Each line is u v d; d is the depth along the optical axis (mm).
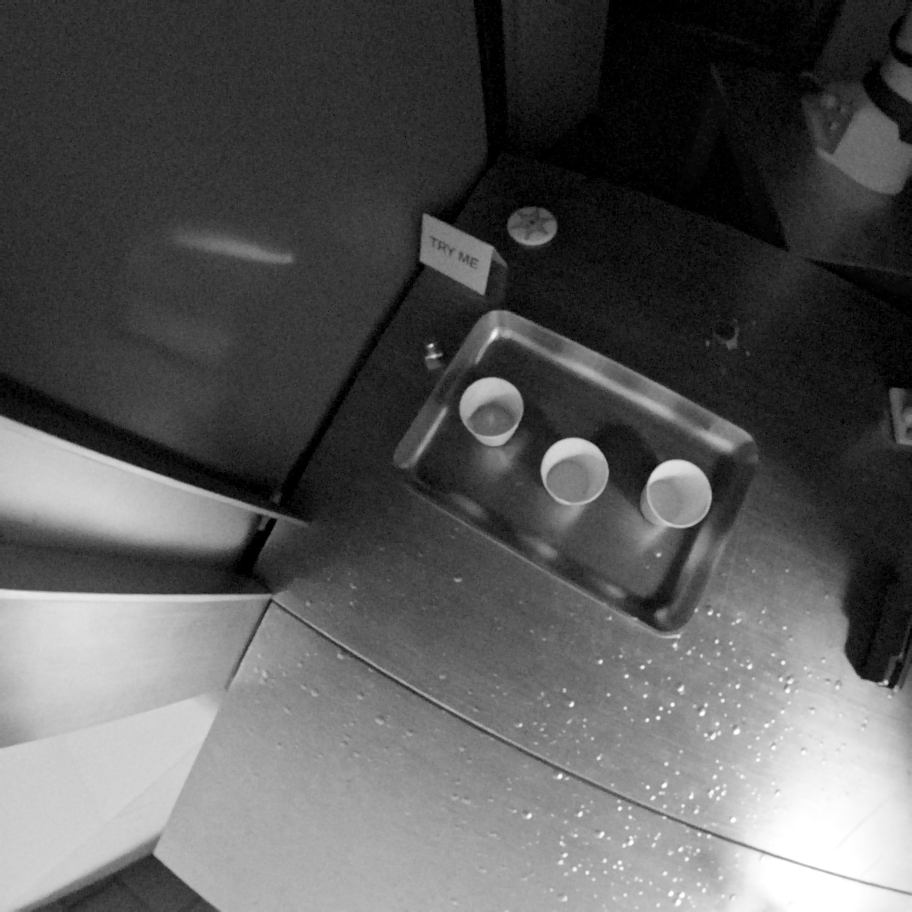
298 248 336
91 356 216
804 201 488
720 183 1601
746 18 1534
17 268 159
